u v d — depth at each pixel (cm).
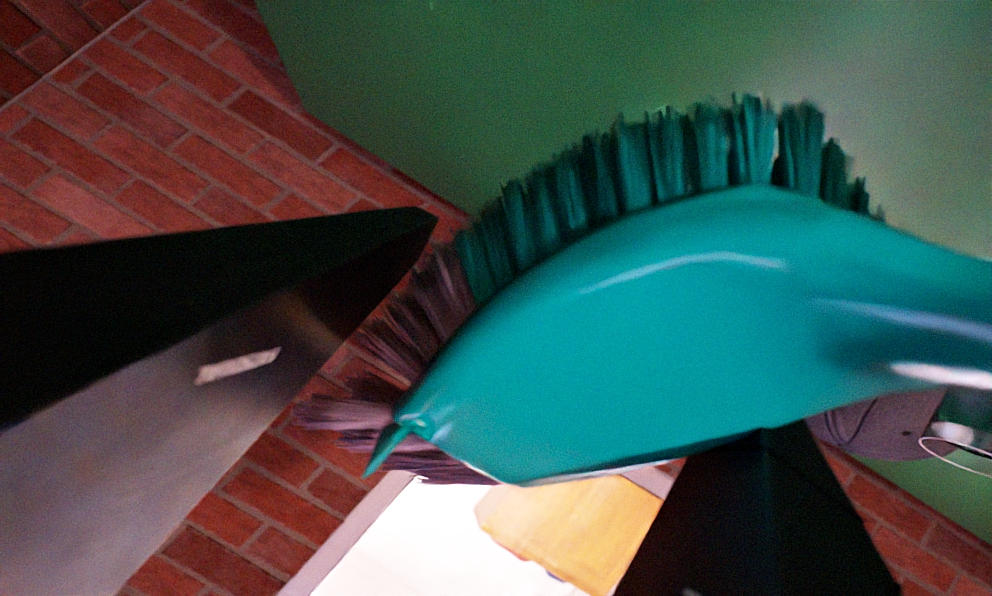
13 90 95.5
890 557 109.6
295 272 6.2
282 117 104.1
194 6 104.6
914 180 34.9
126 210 97.3
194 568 90.1
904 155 33.6
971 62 26.5
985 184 32.2
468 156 71.9
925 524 111.9
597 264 5.7
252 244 6.4
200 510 91.6
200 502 91.8
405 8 49.1
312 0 57.2
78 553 5.6
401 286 102.7
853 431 57.8
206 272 5.7
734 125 7.0
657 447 7.5
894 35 27.4
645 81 40.4
